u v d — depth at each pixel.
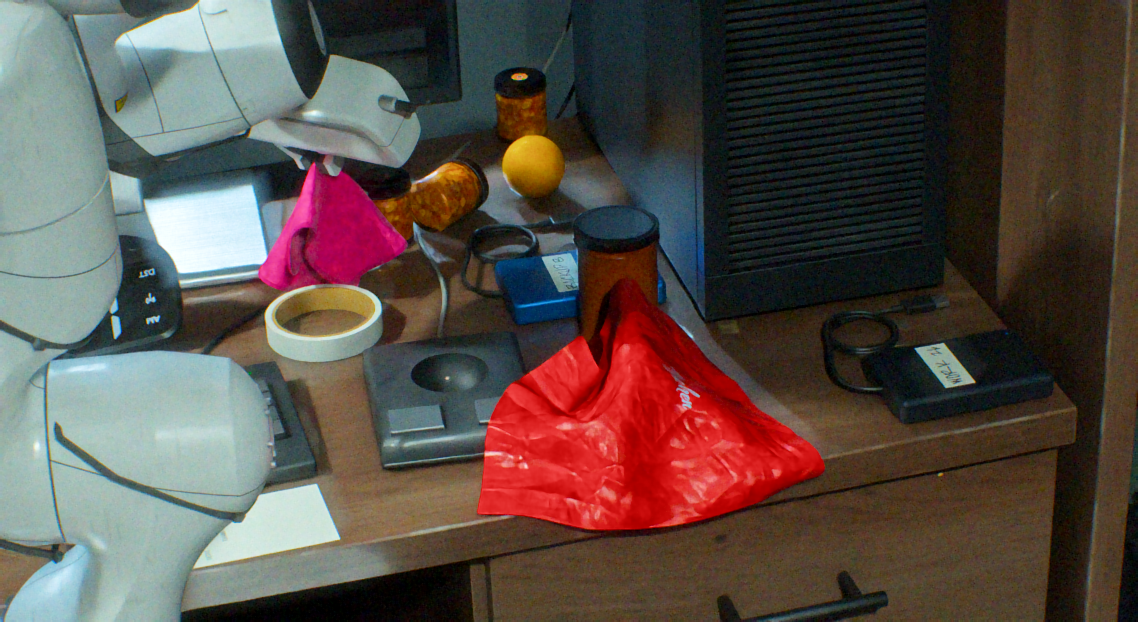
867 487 1.889
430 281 2.089
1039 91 1.901
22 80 1.305
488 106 2.748
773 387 1.920
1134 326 1.855
